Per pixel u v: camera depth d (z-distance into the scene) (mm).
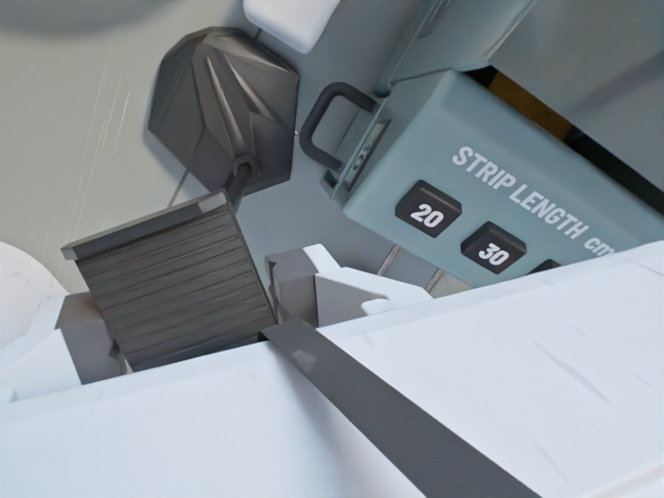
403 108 230
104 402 57
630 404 52
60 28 315
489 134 201
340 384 52
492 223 231
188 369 63
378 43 343
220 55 312
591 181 213
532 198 218
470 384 57
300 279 103
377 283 96
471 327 67
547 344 62
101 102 332
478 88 196
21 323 310
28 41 315
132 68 328
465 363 60
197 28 326
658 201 244
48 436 52
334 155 350
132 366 95
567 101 160
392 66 310
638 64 148
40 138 334
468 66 181
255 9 294
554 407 53
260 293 94
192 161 329
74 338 91
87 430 53
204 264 90
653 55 146
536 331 65
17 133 331
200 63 312
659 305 69
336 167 315
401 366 60
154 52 327
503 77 265
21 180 340
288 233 376
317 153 311
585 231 226
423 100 205
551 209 221
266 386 58
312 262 108
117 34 321
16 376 79
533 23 145
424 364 60
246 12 301
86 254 82
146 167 348
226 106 319
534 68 155
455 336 65
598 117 162
